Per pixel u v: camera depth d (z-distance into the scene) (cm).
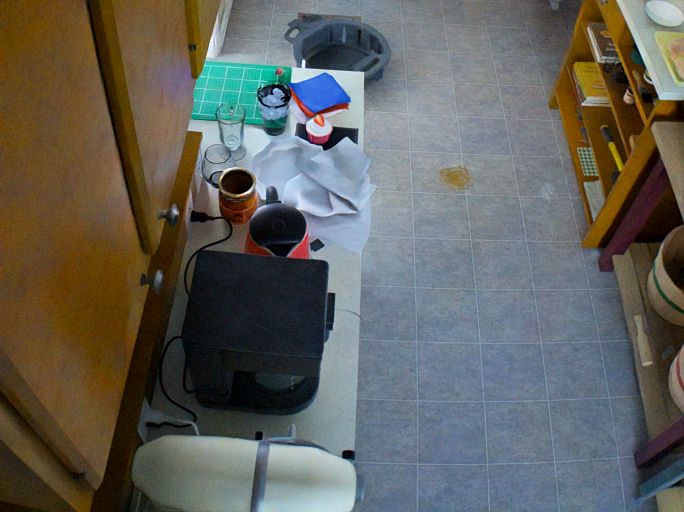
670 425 180.2
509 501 177.2
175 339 138.9
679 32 215.1
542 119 311.1
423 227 265.9
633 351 204.3
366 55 346.9
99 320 66.1
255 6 381.0
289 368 108.4
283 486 85.7
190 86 110.7
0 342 43.1
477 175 286.2
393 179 285.9
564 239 257.6
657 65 206.3
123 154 79.4
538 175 284.7
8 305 44.7
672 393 186.5
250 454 89.9
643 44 214.8
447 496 180.5
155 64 86.4
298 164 174.9
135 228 79.9
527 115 313.5
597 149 257.3
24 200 47.8
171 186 99.7
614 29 245.4
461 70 339.0
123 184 74.1
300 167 174.2
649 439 178.3
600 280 241.0
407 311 236.2
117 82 72.4
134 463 90.2
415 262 253.0
